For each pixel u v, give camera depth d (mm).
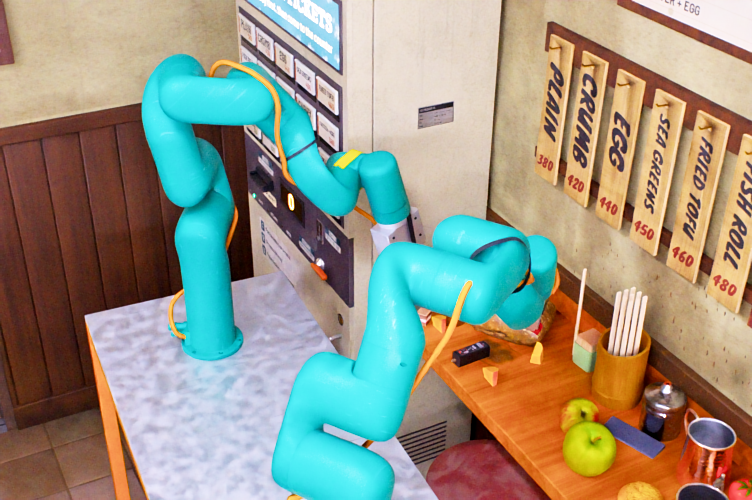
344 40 2032
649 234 1881
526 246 1461
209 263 1960
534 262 1734
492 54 2202
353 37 2025
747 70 1619
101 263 3139
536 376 2051
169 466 1804
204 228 1920
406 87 2138
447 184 2316
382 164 1917
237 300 2248
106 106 2910
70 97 2849
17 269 3018
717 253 1735
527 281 1481
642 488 1735
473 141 2292
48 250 3036
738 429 1810
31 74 2768
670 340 1950
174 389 1985
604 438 1766
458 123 2248
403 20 2058
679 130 1757
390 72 2102
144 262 3209
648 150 1834
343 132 2146
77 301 3163
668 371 1947
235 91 1750
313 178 1876
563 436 1900
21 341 3137
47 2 2699
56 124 2847
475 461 2304
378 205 1963
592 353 2035
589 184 2017
